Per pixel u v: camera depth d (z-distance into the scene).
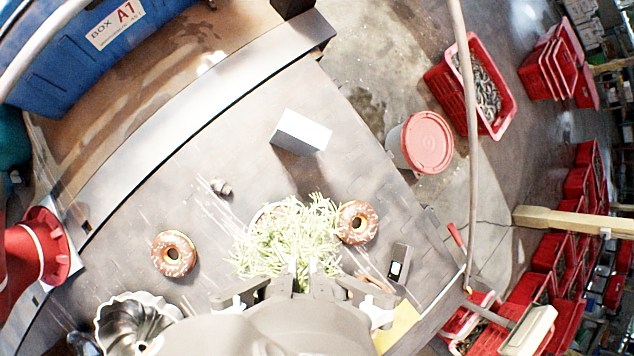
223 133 0.551
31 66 0.227
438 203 1.599
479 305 1.183
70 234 0.432
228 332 0.057
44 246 0.341
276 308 0.111
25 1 0.114
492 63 1.372
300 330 0.092
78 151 0.443
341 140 0.626
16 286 0.213
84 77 0.399
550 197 2.087
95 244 0.456
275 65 0.581
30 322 0.347
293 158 0.595
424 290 0.701
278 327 0.095
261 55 0.571
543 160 2.032
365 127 0.644
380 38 1.488
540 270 1.890
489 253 1.768
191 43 0.523
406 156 1.252
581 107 2.375
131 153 0.489
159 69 0.503
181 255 0.486
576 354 1.799
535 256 1.955
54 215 0.398
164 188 0.513
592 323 3.415
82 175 0.447
